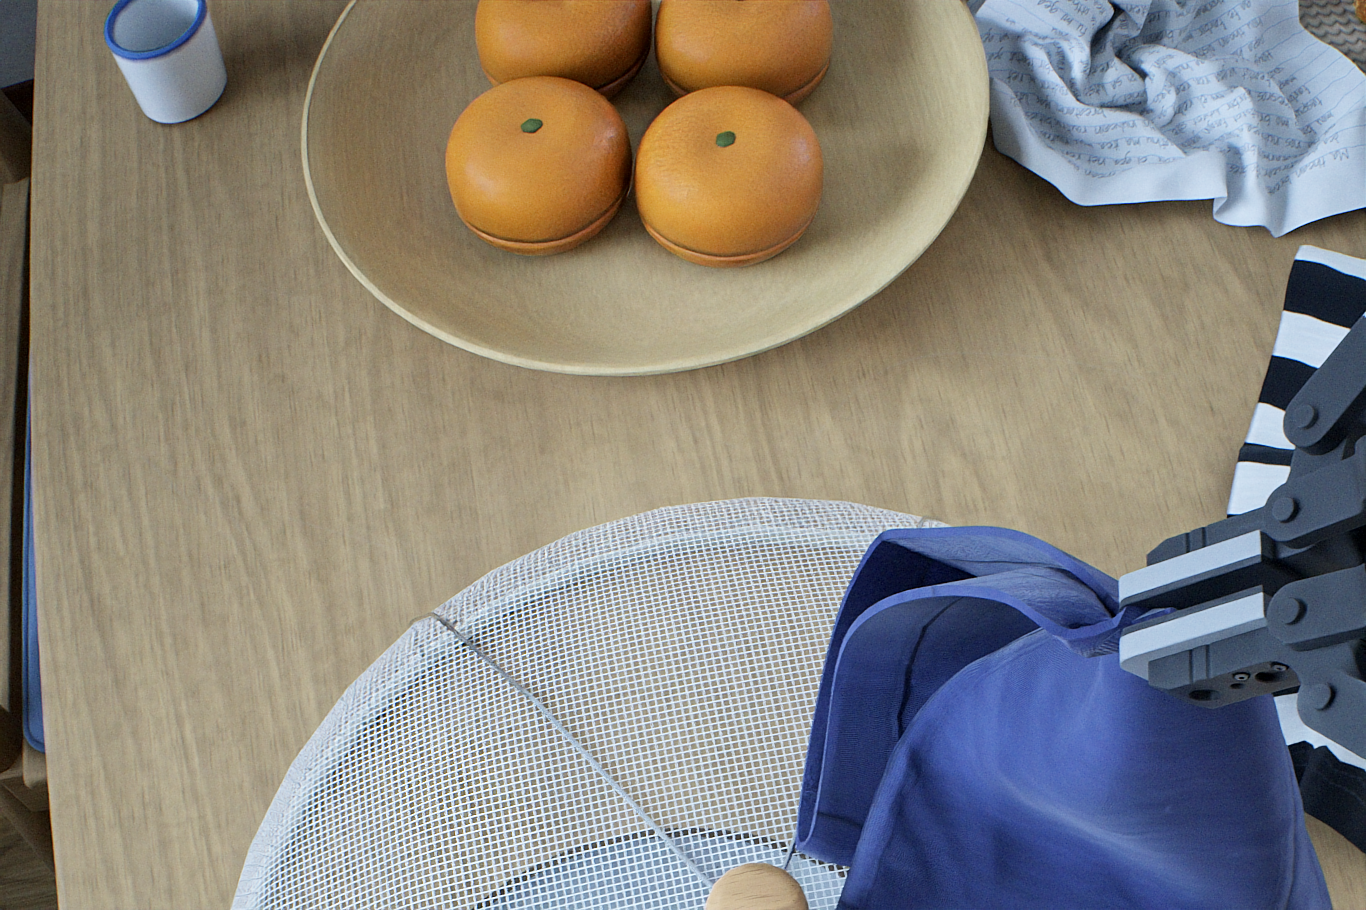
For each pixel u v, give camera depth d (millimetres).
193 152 680
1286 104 680
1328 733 350
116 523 639
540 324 649
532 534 640
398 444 648
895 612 470
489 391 654
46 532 638
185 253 668
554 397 654
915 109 674
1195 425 656
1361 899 615
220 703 623
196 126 684
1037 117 685
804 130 632
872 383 657
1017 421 655
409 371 655
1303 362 661
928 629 484
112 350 657
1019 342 663
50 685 623
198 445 647
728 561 639
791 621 634
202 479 644
